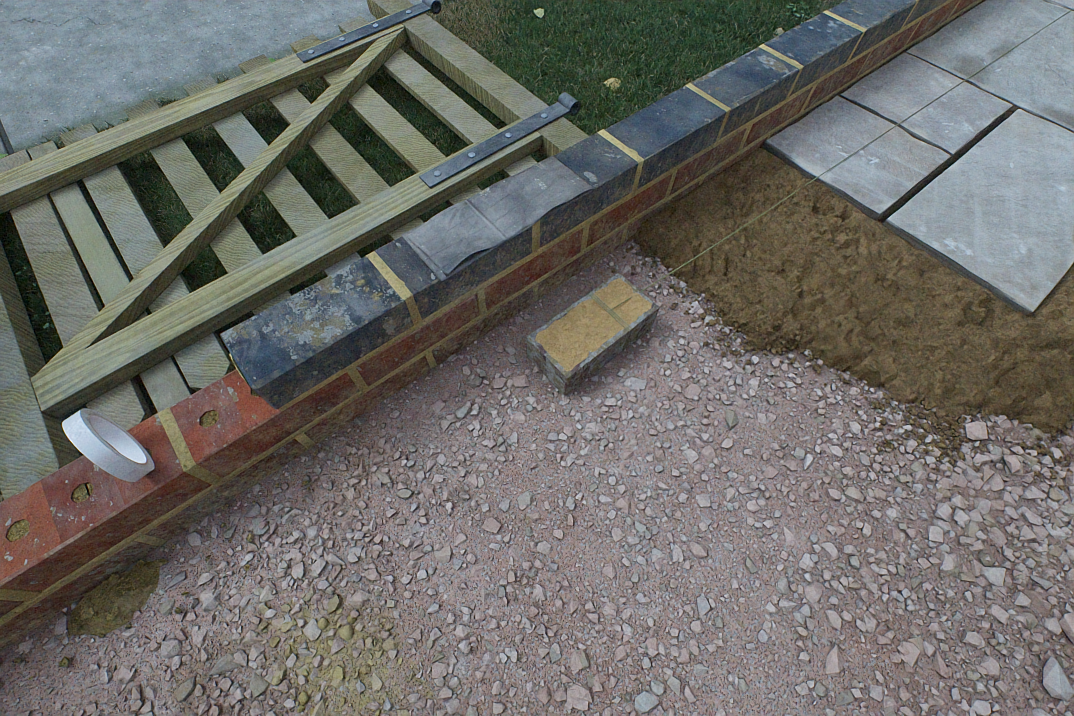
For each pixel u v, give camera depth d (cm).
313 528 68.9
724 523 70.8
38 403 70.1
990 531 70.8
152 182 101.9
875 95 115.4
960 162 103.9
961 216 95.6
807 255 93.1
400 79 111.6
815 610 65.4
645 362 83.9
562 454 75.4
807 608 64.9
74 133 103.5
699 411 79.7
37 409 69.5
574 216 78.3
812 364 84.7
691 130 84.1
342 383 69.0
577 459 75.2
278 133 111.6
